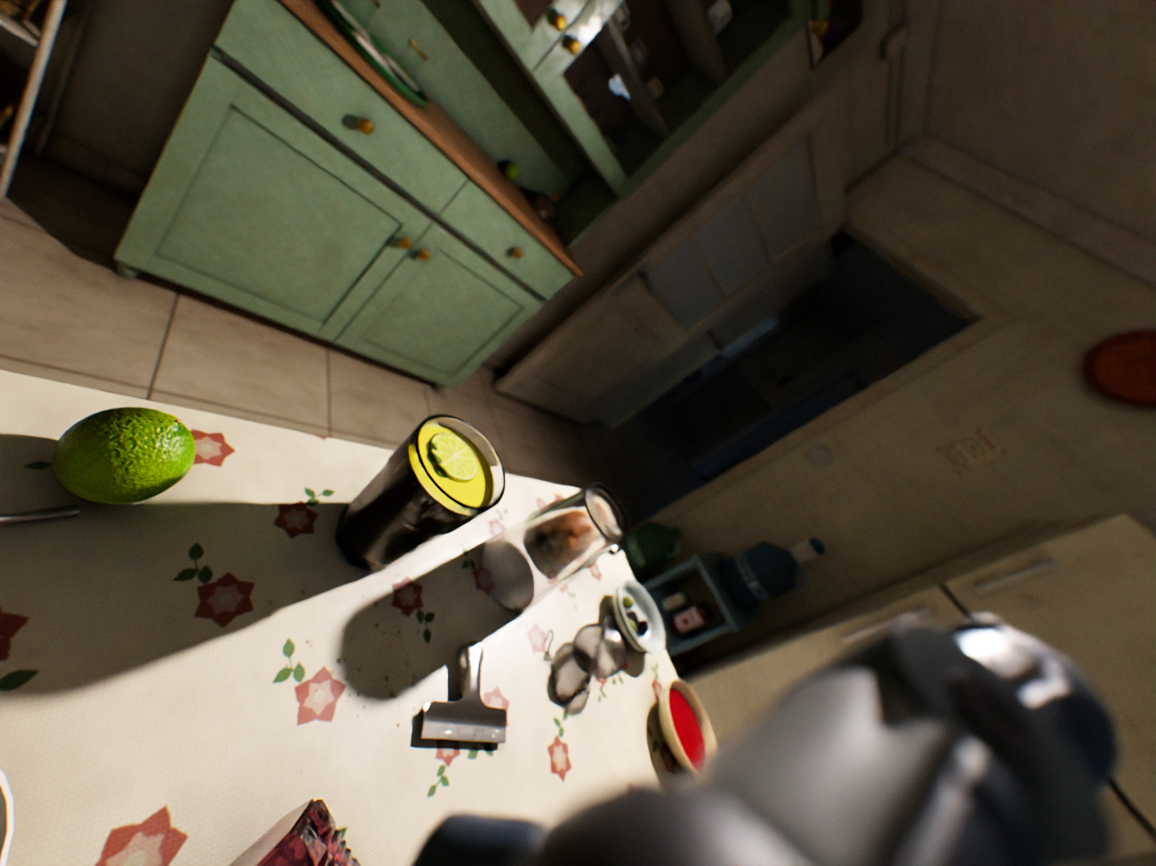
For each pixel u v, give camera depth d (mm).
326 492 344
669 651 1804
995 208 1907
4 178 939
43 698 182
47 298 929
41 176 1087
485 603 401
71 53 998
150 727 199
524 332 2318
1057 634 1061
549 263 1502
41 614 195
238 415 1102
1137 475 1453
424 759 280
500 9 1005
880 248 2163
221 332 1215
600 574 591
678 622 1870
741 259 2232
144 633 217
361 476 380
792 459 2115
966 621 53
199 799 198
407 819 254
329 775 238
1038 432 1625
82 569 214
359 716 267
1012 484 1628
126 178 1220
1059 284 1708
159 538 244
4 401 229
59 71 1027
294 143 972
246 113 902
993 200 1912
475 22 1221
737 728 1407
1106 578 1040
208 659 229
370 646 298
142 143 1179
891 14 1646
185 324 1144
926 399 1861
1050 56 1419
